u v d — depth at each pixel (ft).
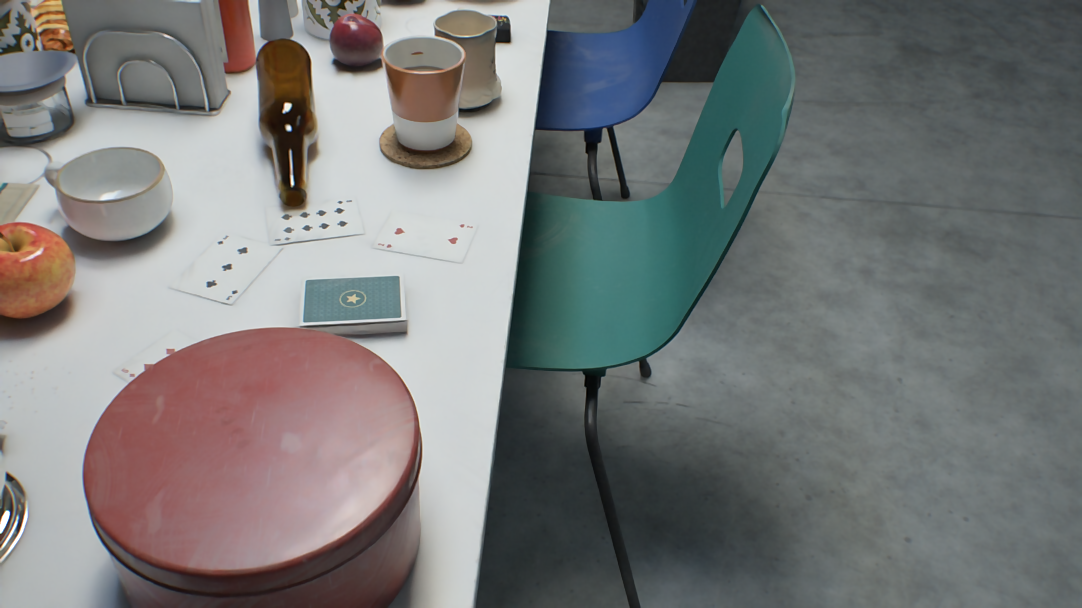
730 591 4.922
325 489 1.854
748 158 3.803
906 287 6.904
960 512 5.392
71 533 2.150
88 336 2.623
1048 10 10.900
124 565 1.778
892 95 9.119
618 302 4.365
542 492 5.330
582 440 5.634
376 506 1.834
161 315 2.702
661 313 4.171
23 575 2.064
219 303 2.754
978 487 5.536
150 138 3.386
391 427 1.983
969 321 6.657
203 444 1.920
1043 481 5.599
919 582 5.028
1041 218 7.680
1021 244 7.392
